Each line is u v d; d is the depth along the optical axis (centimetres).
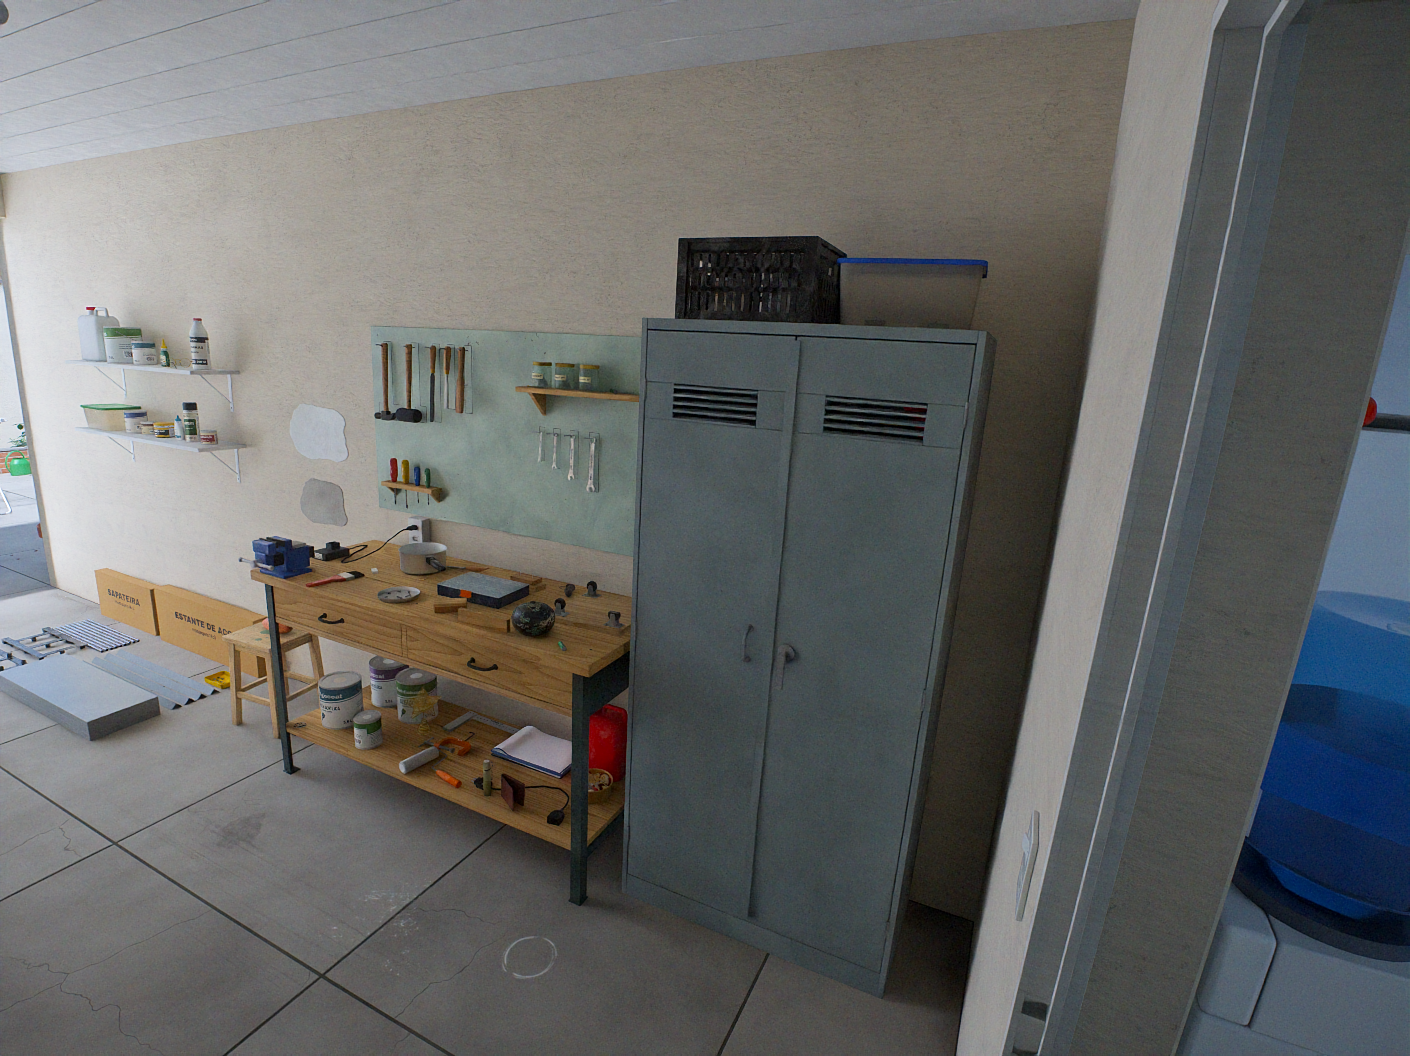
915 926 233.5
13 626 417.4
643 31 197.2
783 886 212.1
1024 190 188.8
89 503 440.3
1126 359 87.1
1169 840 75.6
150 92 263.0
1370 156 57.8
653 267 240.3
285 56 225.2
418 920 223.8
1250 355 64.3
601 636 230.4
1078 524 116.1
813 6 177.3
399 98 261.9
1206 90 60.1
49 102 276.9
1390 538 105.5
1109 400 99.5
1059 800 79.1
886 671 184.7
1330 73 57.8
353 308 305.0
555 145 247.2
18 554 548.6
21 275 425.1
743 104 216.4
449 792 254.7
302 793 282.8
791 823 206.5
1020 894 93.2
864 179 205.8
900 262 172.3
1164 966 78.3
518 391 259.5
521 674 225.7
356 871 242.9
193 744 310.8
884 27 185.9
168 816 263.2
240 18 198.1
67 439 437.3
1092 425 120.6
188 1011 186.4
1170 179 72.5
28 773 281.1
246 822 263.2
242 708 344.0
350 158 289.3
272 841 254.3
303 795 281.6
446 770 267.9
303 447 336.9
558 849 260.9
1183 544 67.8
